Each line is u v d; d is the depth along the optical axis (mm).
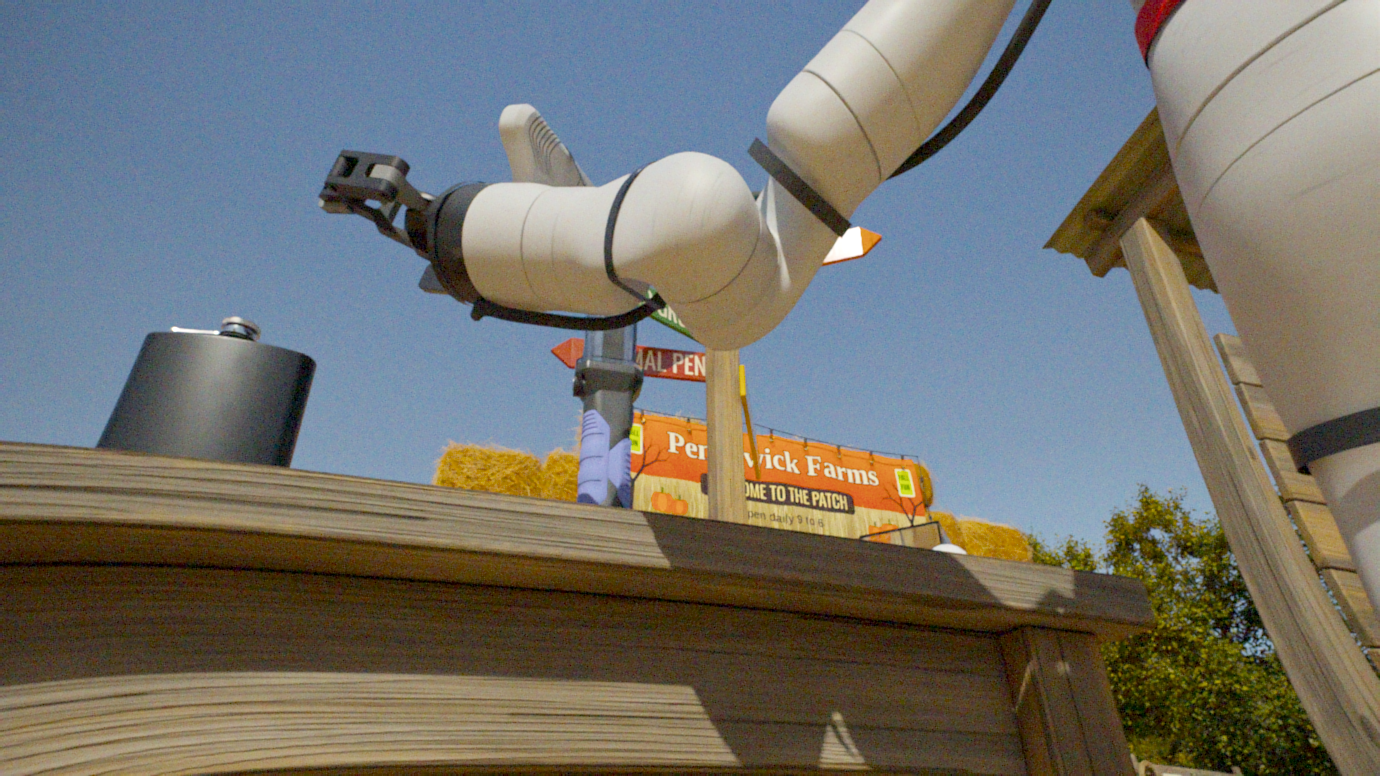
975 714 522
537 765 412
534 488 5104
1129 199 2394
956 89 383
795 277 409
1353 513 271
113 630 376
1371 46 265
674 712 448
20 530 352
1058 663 536
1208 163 298
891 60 367
